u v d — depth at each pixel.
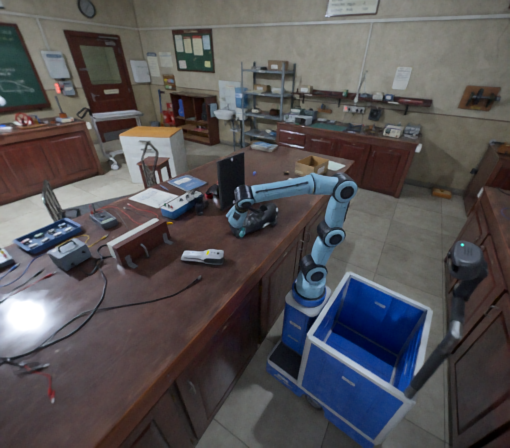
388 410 1.061
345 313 1.717
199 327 0.976
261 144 2.948
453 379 1.560
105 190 3.869
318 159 2.418
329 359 1.153
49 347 0.892
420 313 1.369
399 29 3.536
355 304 1.622
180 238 1.453
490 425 1.093
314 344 1.167
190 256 1.263
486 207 2.055
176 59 5.697
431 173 4.168
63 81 4.923
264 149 2.893
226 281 1.182
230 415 1.470
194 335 0.947
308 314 1.347
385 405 1.058
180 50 5.541
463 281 0.825
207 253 1.264
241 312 1.271
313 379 1.319
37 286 1.123
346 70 4.103
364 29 3.736
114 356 0.872
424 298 2.255
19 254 1.297
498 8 2.996
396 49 3.655
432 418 1.488
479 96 3.260
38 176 3.607
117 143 5.957
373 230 3.156
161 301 1.074
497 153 3.157
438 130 3.848
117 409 0.742
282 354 1.603
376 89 4.012
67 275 1.184
